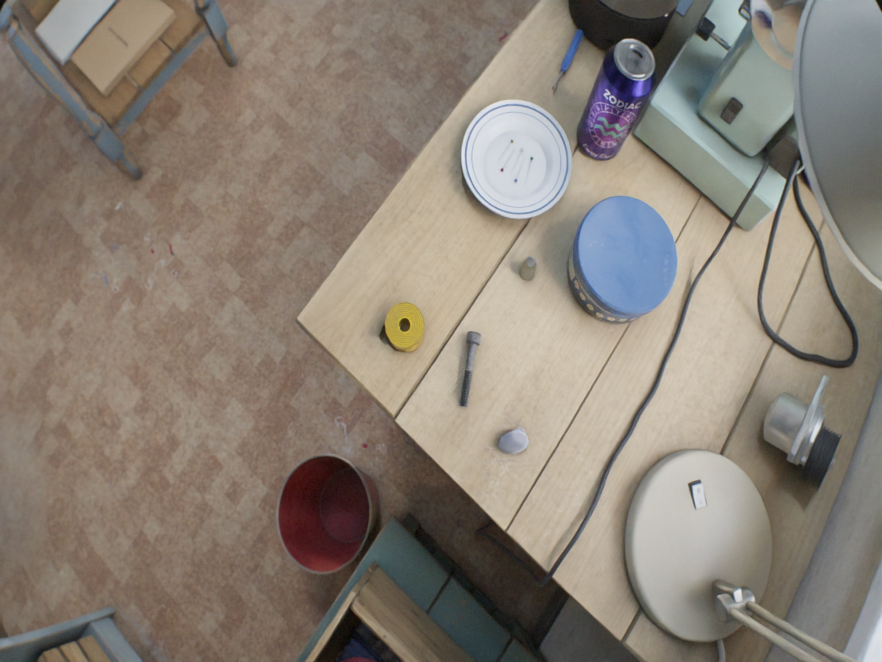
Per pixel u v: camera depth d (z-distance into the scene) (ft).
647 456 1.579
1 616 3.618
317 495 3.786
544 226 1.753
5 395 4.059
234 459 3.954
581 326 1.673
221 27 4.309
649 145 1.788
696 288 1.703
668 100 1.637
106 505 3.863
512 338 1.665
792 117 1.375
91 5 4.118
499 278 1.711
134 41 3.969
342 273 1.716
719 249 1.626
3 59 4.962
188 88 4.738
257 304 4.238
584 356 1.651
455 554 3.800
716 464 1.503
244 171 4.519
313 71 4.758
